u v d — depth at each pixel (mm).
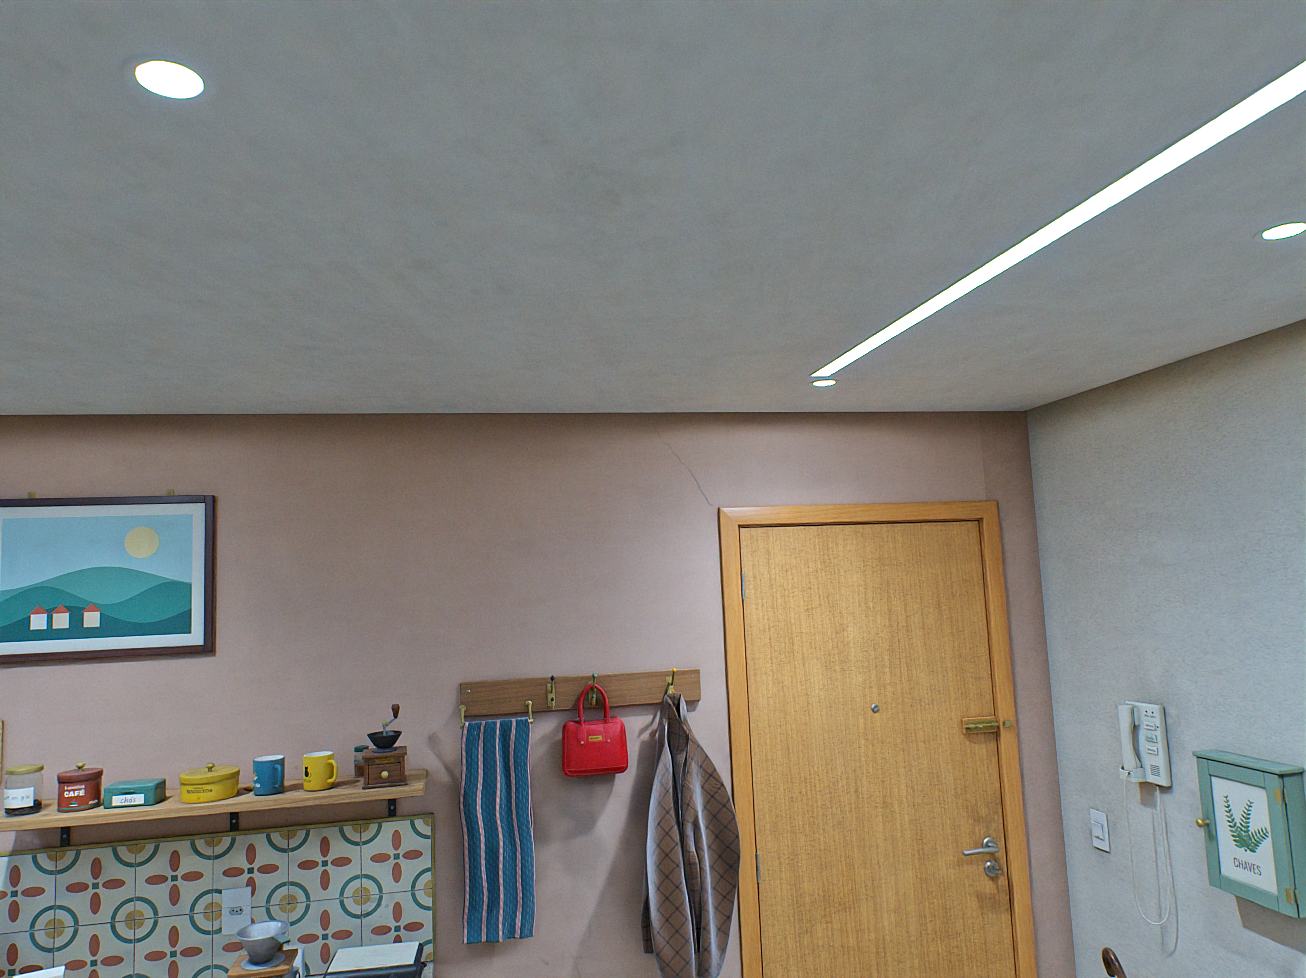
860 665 2962
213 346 1936
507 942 2649
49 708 2485
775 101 1043
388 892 2592
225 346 1940
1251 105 1094
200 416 2648
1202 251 1607
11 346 1874
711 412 2958
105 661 2525
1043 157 1214
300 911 2541
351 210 1287
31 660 2472
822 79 1001
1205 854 2449
